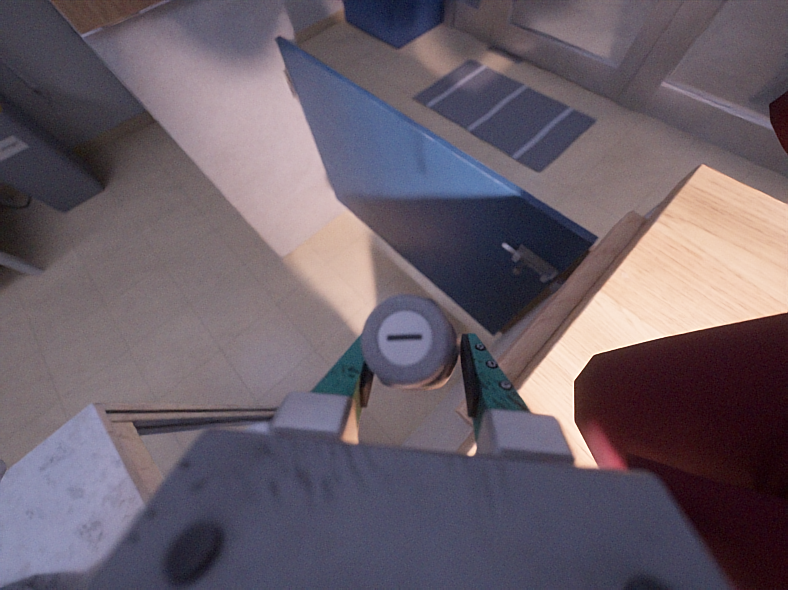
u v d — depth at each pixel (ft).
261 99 2.825
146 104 2.255
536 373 0.840
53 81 4.922
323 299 4.248
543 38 5.912
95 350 4.084
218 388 3.783
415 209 2.771
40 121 5.105
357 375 0.263
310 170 3.824
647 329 0.878
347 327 4.049
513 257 2.004
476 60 6.566
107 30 1.887
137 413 1.668
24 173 4.521
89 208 5.227
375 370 0.215
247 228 4.865
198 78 2.378
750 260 0.957
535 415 0.217
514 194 1.710
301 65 2.529
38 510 1.269
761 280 0.926
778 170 4.783
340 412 0.215
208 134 2.696
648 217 1.194
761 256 0.961
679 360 0.326
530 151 5.269
